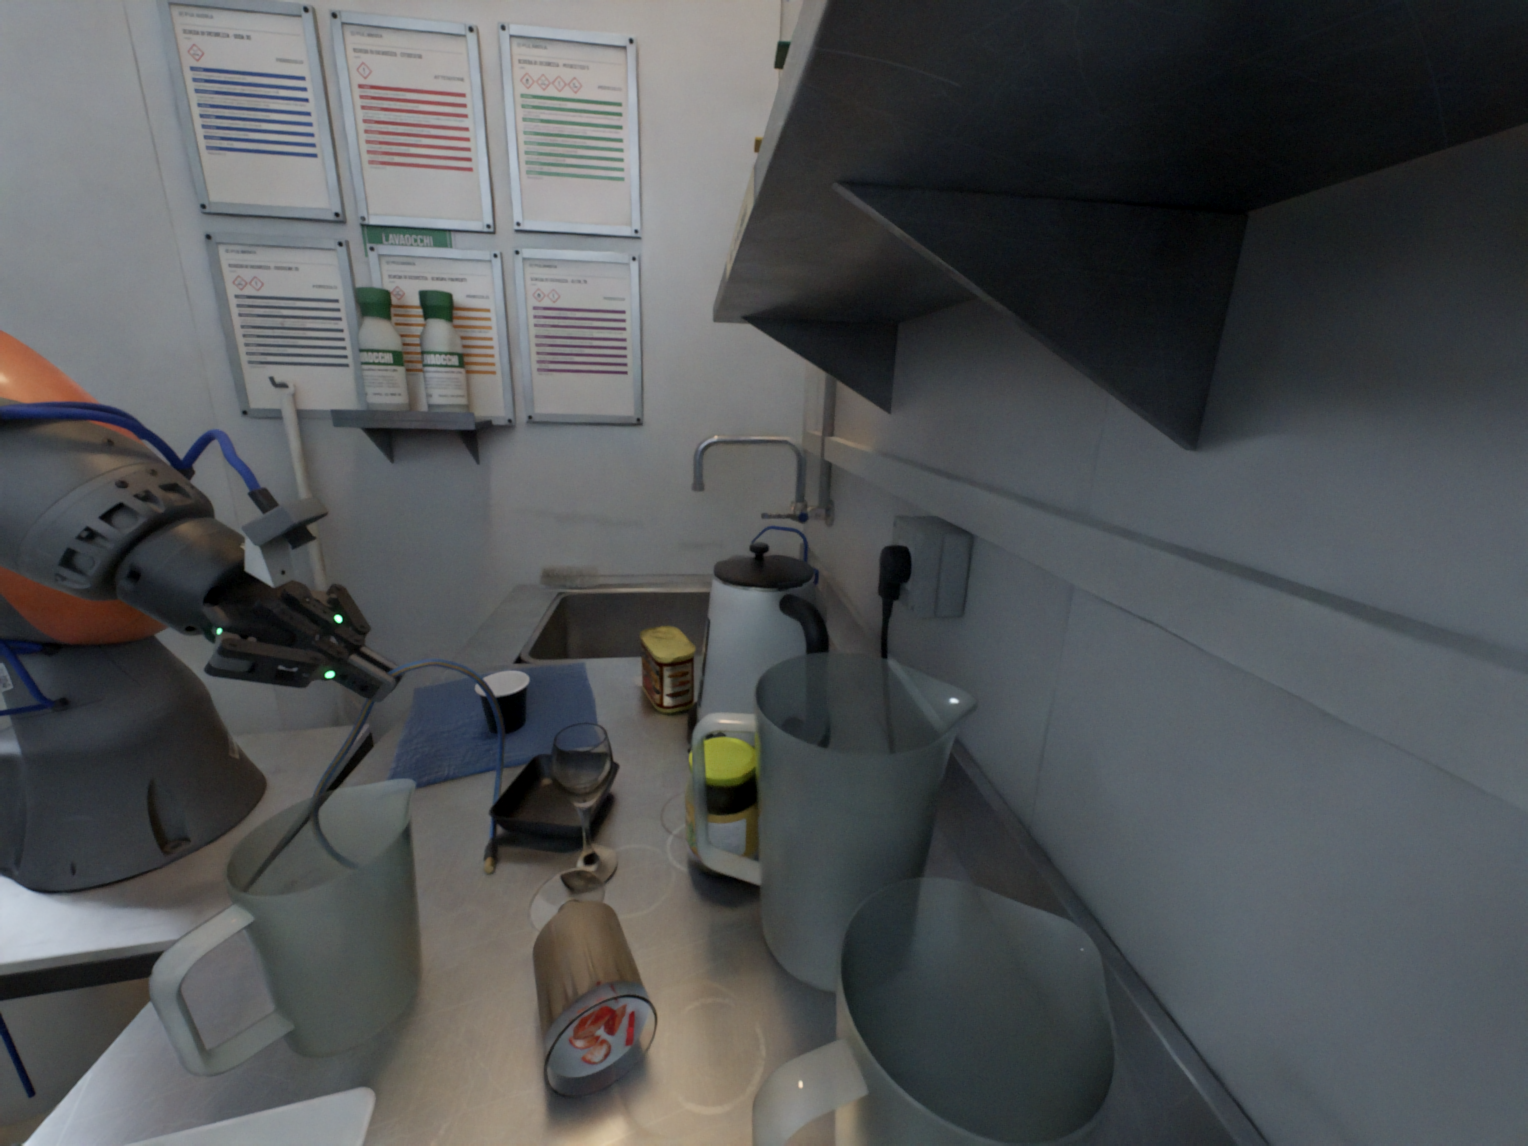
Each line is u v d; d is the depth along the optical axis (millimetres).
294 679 410
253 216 1052
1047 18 136
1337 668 218
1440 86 160
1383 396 221
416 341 1134
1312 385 246
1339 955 237
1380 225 222
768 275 444
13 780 705
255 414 1130
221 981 410
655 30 1053
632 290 1152
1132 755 348
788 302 573
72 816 687
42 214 1017
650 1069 364
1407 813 215
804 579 635
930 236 254
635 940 449
